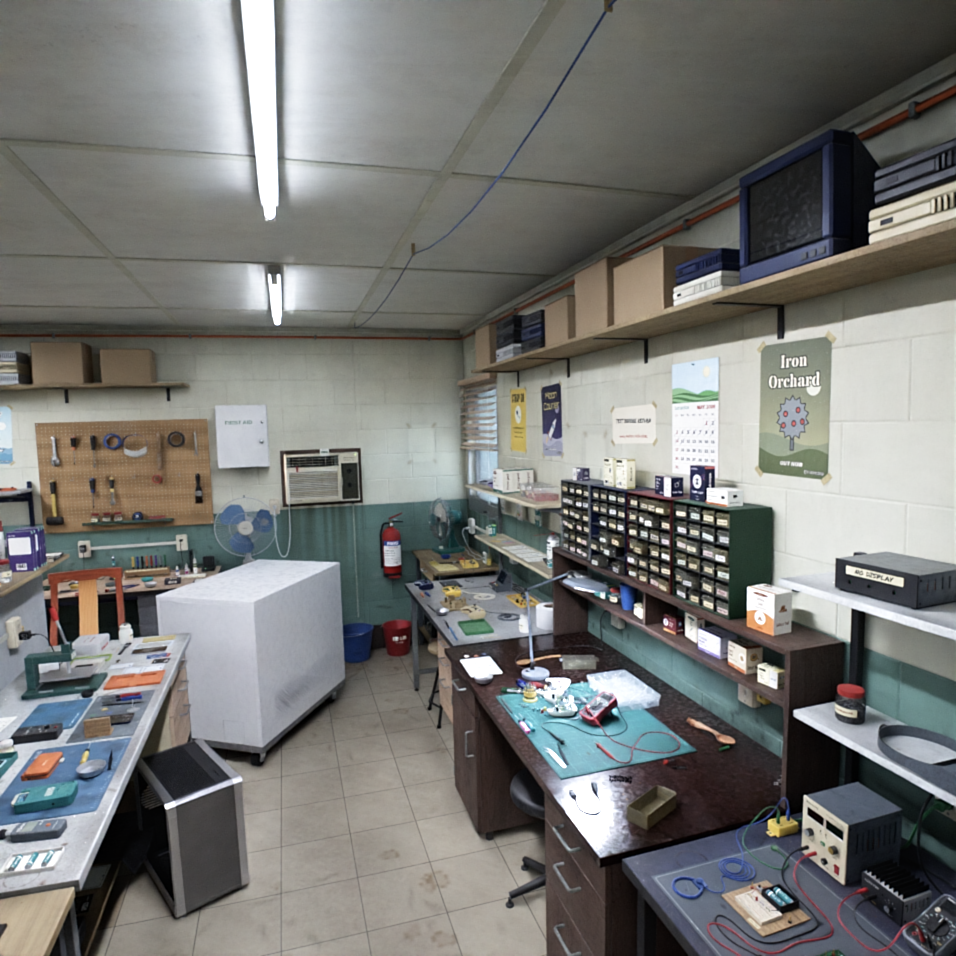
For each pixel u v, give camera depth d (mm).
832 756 1748
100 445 4529
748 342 2048
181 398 4690
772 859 1514
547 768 1968
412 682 4545
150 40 1238
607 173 2003
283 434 4922
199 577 4466
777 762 1955
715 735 2113
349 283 3452
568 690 2532
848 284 1608
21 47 1235
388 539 5057
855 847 1411
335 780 3284
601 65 1384
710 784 1849
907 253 1304
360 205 2239
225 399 4780
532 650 3010
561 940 1790
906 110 1455
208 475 4756
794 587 1558
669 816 1704
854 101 1551
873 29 1253
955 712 1440
